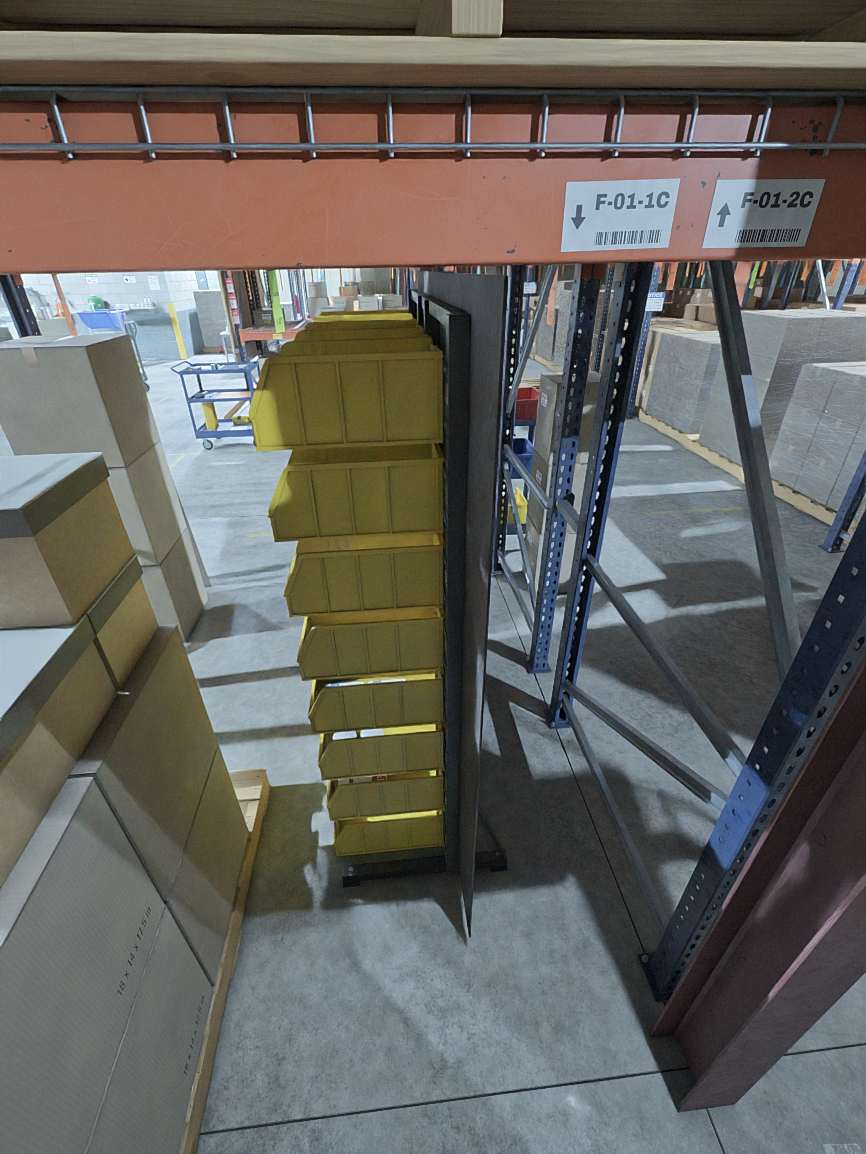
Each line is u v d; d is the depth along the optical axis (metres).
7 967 0.705
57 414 2.227
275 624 3.077
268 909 1.706
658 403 6.491
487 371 0.777
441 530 1.141
